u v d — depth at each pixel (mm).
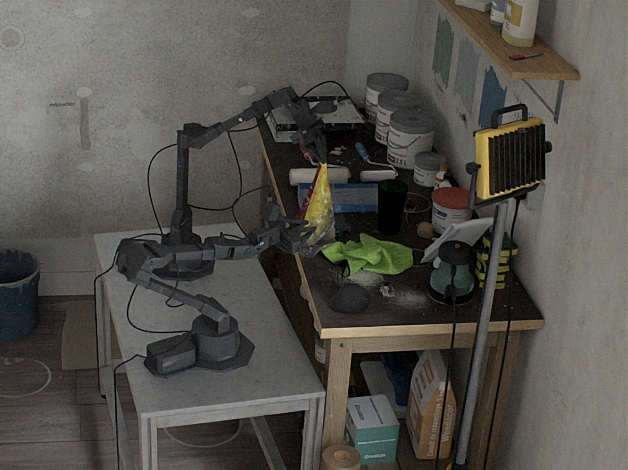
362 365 3625
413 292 2960
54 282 4301
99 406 3724
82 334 4099
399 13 4029
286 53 4030
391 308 2880
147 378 2829
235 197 4277
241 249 2838
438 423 3187
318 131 3030
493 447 3134
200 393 2790
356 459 2876
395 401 3460
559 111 2759
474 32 2849
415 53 4080
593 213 2577
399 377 3537
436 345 2935
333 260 3073
